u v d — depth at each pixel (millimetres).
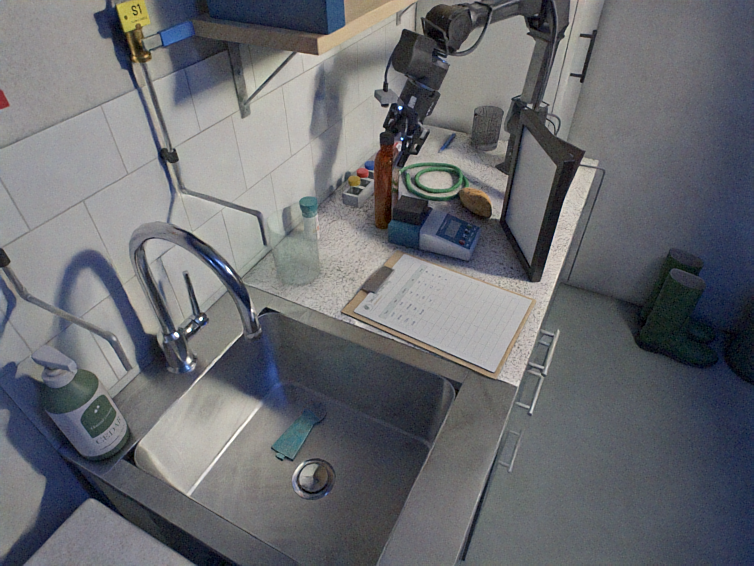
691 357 1911
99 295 715
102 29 606
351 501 866
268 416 995
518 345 872
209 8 701
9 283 594
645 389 1850
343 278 1009
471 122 1497
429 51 920
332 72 1087
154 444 770
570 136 1874
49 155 591
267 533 828
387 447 942
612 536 1463
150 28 664
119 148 672
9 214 570
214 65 779
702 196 1787
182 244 598
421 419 918
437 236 1034
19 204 577
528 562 1413
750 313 1968
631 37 1596
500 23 1294
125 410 780
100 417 673
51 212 614
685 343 1907
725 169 1701
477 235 1065
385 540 818
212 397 871
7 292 595
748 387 1852
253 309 637
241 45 818
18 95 545
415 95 971
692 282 1805
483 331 887
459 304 939
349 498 870
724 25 1471
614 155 1842
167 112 725
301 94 1009
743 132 1612
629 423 1743
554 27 1042
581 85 1732
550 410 1786
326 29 638
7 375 627
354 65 1162
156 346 852
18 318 617
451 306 936
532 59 1147
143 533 661
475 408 777
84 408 645
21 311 618
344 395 994
